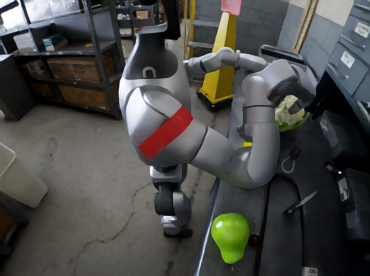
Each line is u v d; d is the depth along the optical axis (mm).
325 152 463
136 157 1513
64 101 1911
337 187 380
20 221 955
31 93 1916
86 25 1342
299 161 440
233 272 269
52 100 1962
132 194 1281
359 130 520
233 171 250
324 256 270
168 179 559
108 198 1246
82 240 1016
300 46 1281
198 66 518
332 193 370
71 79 1567
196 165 248
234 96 635
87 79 1504
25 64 1642
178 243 1058
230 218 274
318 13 960
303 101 317
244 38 2311
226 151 240
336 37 745
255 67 440
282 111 433
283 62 248
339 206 344
